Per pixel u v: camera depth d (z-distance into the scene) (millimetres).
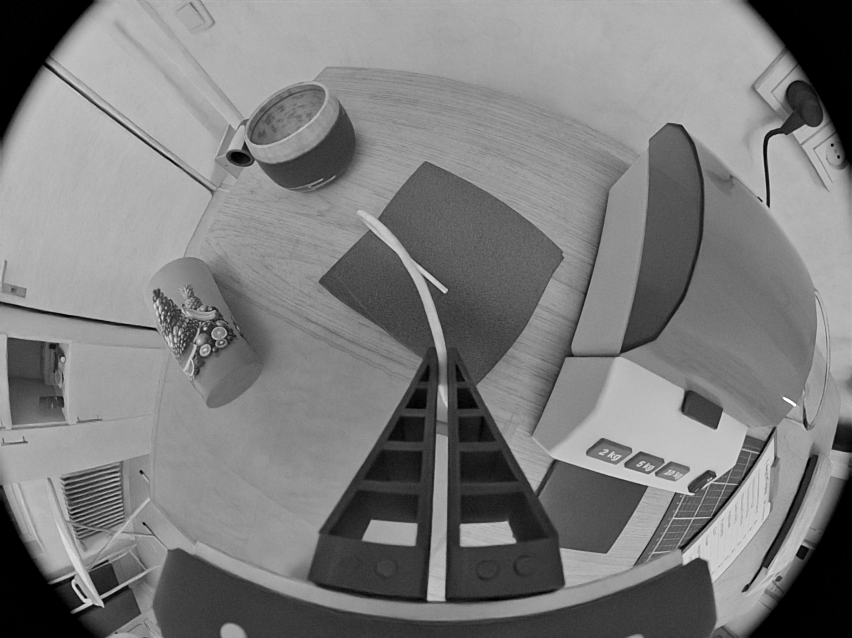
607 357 152
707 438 124
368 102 273
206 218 1302
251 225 265
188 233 1254
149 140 734
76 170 420
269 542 223
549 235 237
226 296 257
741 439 117
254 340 249
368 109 272
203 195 1240
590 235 234
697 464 129
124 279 915
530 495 57
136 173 753
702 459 125
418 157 257
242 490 232
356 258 237
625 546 190
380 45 252
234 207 272
